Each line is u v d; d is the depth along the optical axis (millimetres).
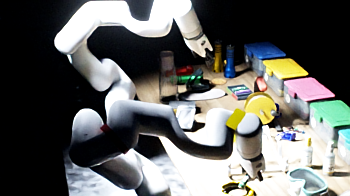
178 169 2422
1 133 4348
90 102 4762
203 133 2662
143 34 2469
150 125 1858
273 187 2302
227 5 6819
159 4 2467
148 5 6842
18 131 4371
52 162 4008
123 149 1814
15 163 4001
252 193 2239
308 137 2368
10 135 4322
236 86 3046
